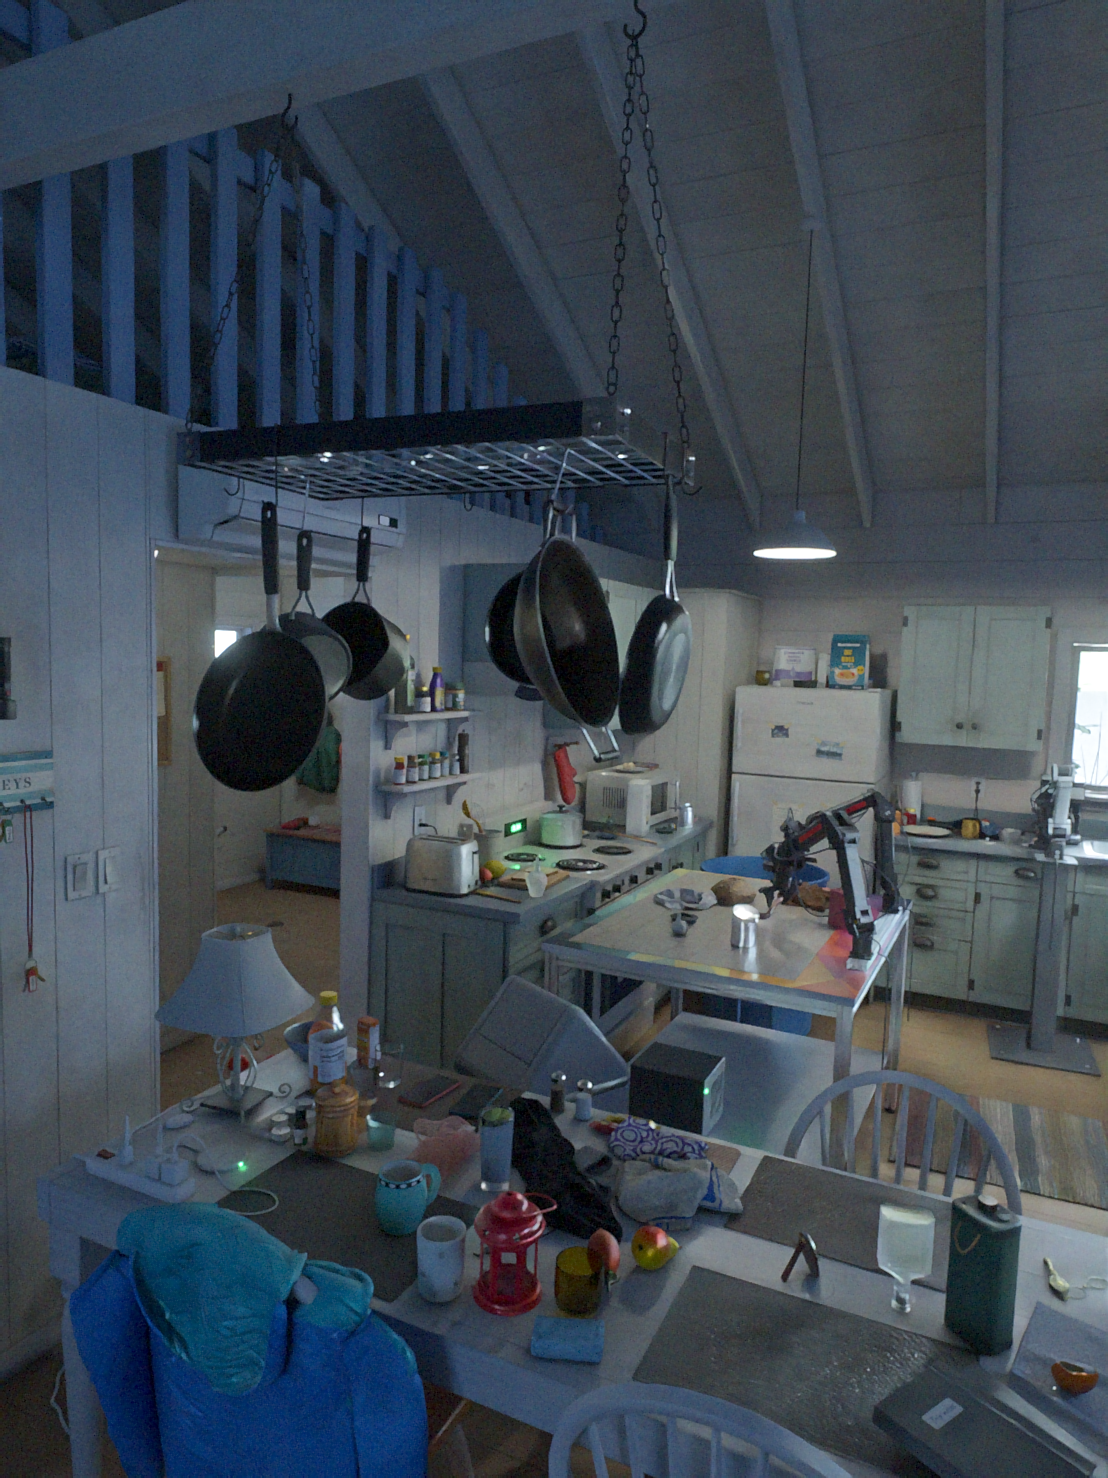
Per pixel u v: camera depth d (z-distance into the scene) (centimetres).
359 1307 141.0
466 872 346.7
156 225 483.3
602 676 159.4
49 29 259.7
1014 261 394.3
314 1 167.8
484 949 335.5
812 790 502.1
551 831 440.9
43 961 235.8
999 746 501.8
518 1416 142.0
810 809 503.3
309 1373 141.8
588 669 159.4
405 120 396.7
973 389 462.9
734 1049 388.8
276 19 171.6
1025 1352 147.0
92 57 191.6
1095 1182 338.8
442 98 367.3
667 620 150.7
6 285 550.0
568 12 152.1
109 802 249.8
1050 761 519.2
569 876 382.9
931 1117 208.0
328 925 627.7
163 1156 183.4
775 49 320.0
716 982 285.3
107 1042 254.4
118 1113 259.1
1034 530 516.1
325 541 296.2
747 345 469.2
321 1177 189.9
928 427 493.5
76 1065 246.3
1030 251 388.5
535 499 528.9
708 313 456.2
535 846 445.6
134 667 253.9
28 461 223.5
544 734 475.2
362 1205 180.8
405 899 348.7
